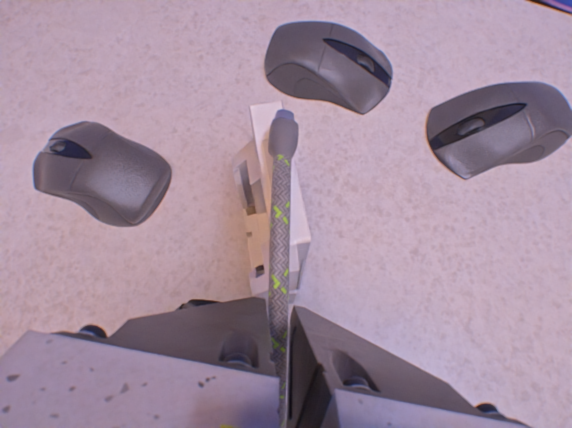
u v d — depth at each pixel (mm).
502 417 76
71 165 265
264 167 157
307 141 308
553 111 280
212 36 343
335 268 274
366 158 302
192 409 57
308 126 312
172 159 303
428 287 269
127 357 63
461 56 335
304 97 318
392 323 261
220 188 294
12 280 271
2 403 51
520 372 251
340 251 278
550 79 327
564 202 290
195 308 102
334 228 284
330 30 302
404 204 290
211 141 308
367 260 276
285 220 122
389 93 322
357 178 297
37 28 346
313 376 85
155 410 55
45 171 277
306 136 309
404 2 355
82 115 316
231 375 65
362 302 266
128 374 60
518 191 293
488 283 270
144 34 344
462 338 258
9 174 299
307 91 312
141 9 353
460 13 351
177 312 95
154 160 277
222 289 269
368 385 81
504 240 280
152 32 344
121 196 264
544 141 281
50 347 61
